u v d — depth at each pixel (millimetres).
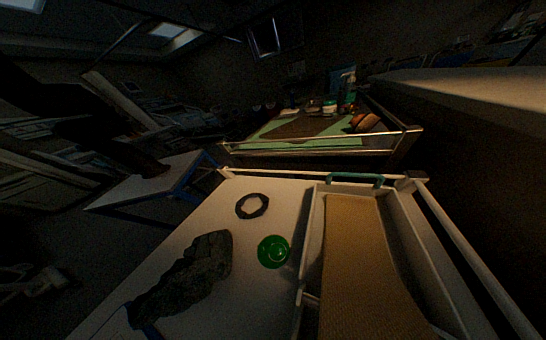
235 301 153
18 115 1786
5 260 1302
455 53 2019
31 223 1823
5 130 1693
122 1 1514
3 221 1742
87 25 1726
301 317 113
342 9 1951
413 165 346
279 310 139
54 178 2048
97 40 2063
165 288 140
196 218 279
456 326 87
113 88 2290
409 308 97
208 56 2962
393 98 486
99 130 407
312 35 2258
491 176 179
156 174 543
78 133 374
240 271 178
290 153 342
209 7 1761
